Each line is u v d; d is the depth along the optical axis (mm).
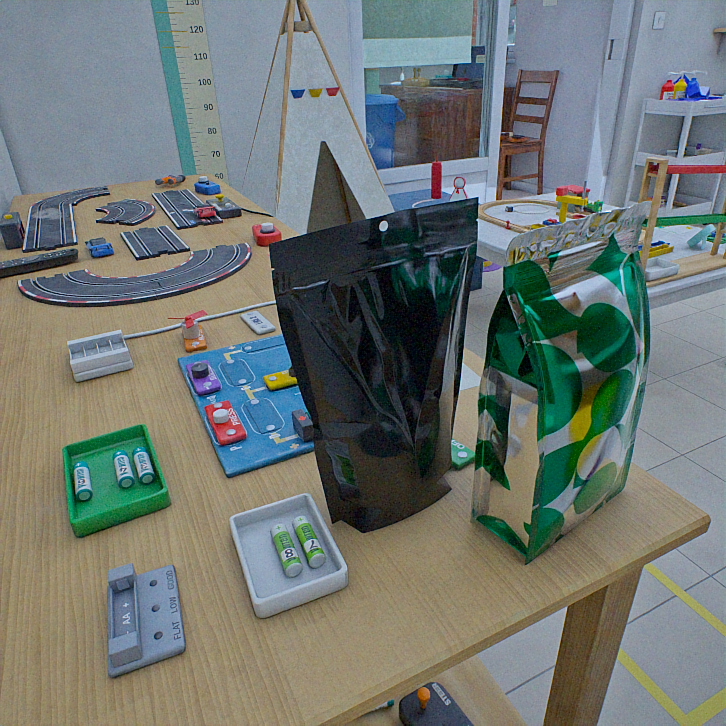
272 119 2168
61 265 1183
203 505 533
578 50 4003
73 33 2161
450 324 462
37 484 568
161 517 521
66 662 398
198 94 2436
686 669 1114
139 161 2448
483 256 2218
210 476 570
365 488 472
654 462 1665
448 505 522
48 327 906
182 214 1503
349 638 407
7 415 682
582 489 449
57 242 1308
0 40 2075
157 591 439
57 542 498
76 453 598
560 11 4060
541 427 401
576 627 601
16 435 644
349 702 368
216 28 2366
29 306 988
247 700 370
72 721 362
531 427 412
